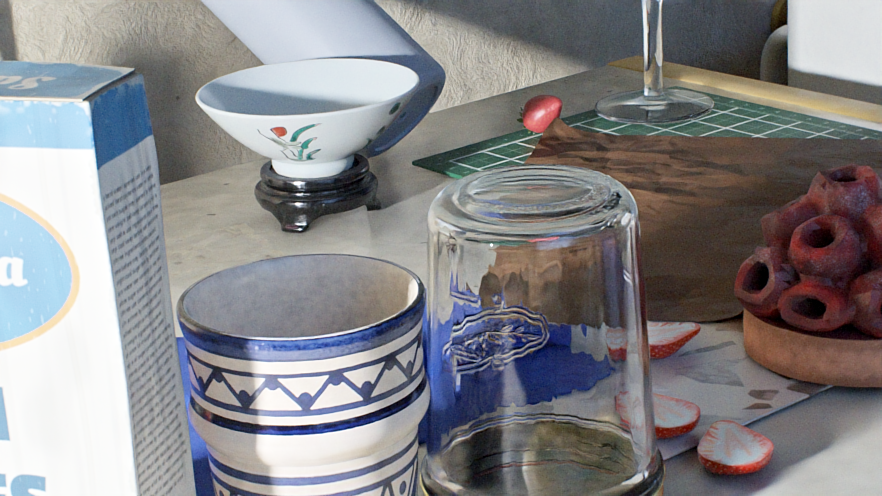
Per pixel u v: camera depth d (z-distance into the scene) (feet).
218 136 4.433
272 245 3.496
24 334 1.946
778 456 2.592
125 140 1.926
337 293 2.269
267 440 2.070
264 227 3.594
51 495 2.002
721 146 3.867
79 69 1.966
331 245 3.478
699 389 2.791
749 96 4.247
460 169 3.825
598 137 3.970
